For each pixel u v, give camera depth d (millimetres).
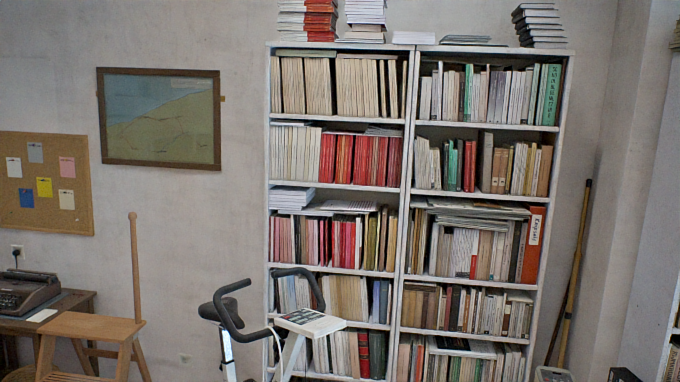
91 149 2454
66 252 2602
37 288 2362
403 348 2117
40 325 2197
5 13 2369
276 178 2041
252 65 2246
